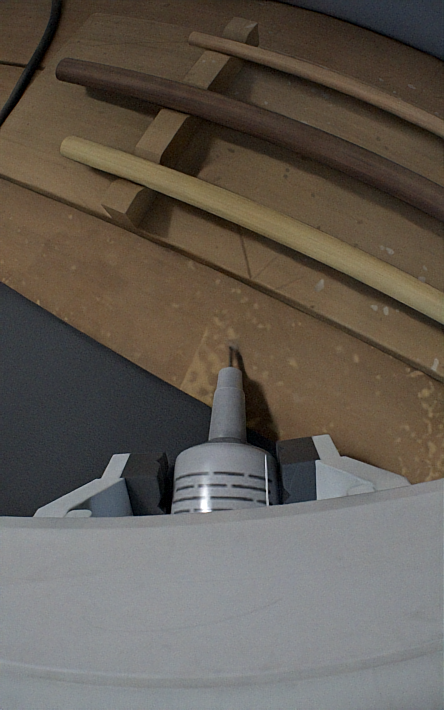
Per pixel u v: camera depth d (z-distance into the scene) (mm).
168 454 139
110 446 141
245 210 127
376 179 126
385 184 126
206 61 139
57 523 75
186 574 60
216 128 149
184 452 117
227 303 148
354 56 158
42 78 159
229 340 147
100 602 55
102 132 152
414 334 135
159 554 65
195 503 108
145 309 150
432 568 55
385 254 139
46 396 144
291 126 127
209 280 150
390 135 144
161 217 145
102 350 145
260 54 138
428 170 141
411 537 62
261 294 148
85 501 98
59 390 144
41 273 155
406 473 138
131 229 149
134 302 151
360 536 65
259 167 145
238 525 71
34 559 64
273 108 148
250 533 69
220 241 143
